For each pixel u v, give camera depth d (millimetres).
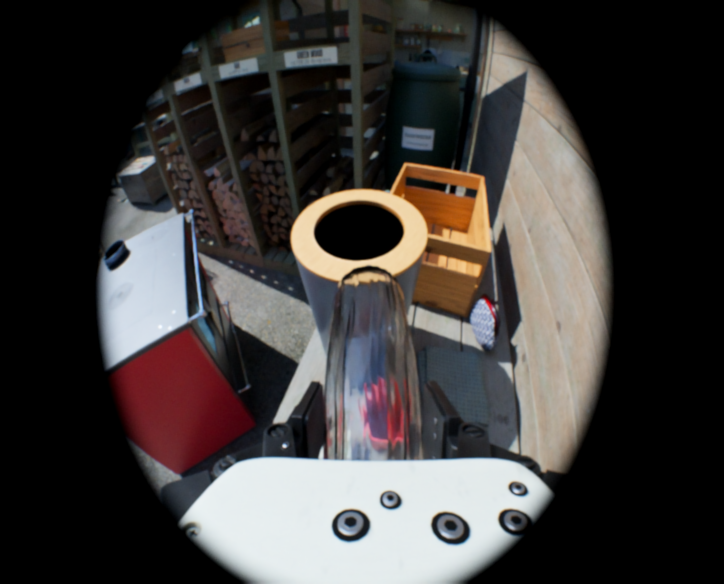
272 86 1180
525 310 566
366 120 1283
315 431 116
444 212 913
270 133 1539
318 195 1611
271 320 1745
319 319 438
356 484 56
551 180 500
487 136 1270
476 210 786
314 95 1928
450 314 678
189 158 1662
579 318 346
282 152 1397
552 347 418
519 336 577
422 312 687
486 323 567
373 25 4627
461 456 76
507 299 701
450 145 1412
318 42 1469
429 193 894
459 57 4479
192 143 1877
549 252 481
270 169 1632
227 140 1467
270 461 66
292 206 1612
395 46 4772
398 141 1437
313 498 51
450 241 557
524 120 702
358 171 1314
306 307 1812
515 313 626
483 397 509
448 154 1437
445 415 99
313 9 3656
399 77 1276
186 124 1575
